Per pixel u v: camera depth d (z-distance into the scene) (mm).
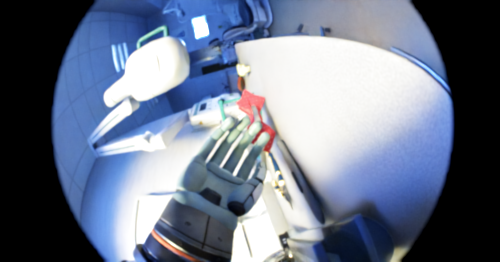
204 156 142
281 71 137
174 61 234
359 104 50
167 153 632
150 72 216
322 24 796
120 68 1192
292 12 1091
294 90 121
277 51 128
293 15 1109
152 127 916
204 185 103
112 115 309
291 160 161
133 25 1196
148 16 1597
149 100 2296
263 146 190
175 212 58
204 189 93
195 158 128
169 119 974
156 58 206
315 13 786
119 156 632
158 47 199
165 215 53
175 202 67
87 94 467
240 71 291
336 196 80
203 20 1767
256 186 124
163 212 56
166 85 255
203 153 143
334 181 83
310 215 135
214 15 2342
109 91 204
